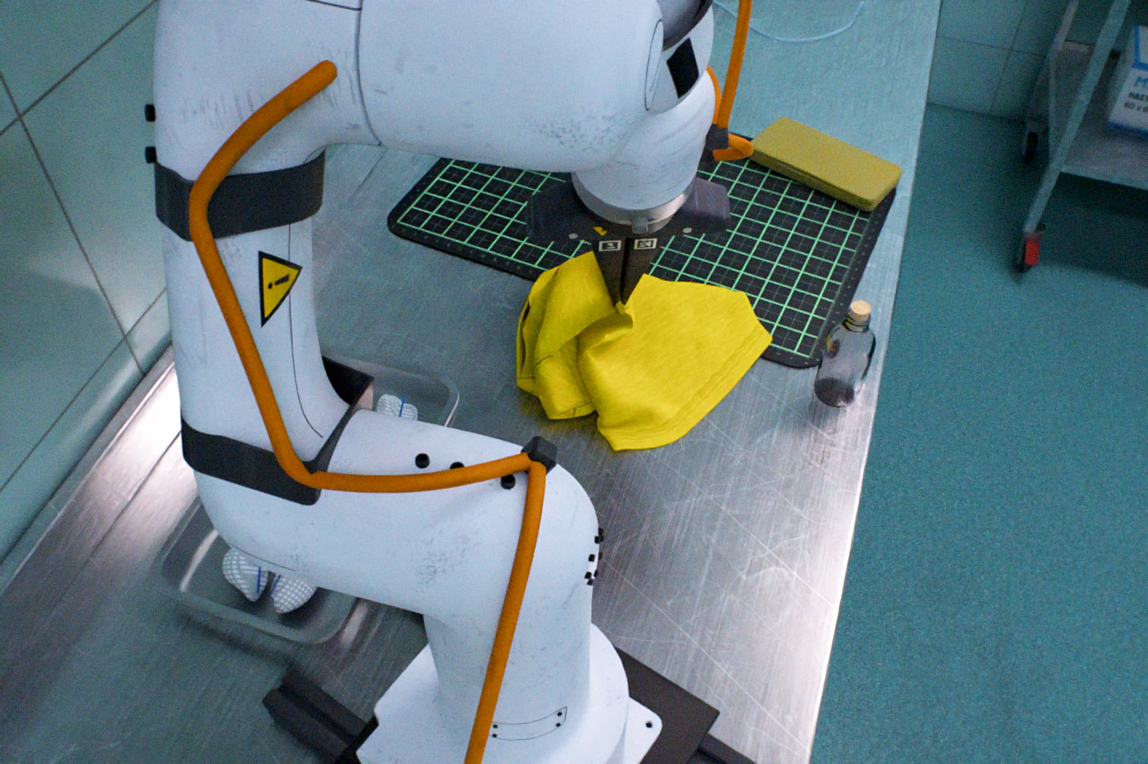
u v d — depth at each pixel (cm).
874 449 192.7
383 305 91.3
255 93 32.1
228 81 31.9
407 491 38.0
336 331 89.3
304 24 30.4
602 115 30.4
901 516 182.7
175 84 32.4
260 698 67.1
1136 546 177.7
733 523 76.0
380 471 40.0
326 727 63.2
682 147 53.9
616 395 79.8
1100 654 164.1
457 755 53.3
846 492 77.7
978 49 252.6
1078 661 163.4
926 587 173.1
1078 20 238.3
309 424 41.2
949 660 164.1
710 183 66.7
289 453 37.4
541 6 28.9
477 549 38.8
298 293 39.9
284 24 30.5
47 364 67.8
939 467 189.8
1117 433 194.6
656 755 60.8
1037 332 212.6
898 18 124.2
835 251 95.3
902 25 123.1
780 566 73.5
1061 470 188.9
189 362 37.5
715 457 80.0
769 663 68.5
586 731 54.0
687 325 83.6
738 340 86.1
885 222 98.4
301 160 35.9
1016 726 156.4
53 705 66.6
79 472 72.0
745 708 66.5
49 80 61.5
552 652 43.7
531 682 45.2
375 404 83.6
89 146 66.5
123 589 72.5
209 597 72.0
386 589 40.5
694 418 82.4
